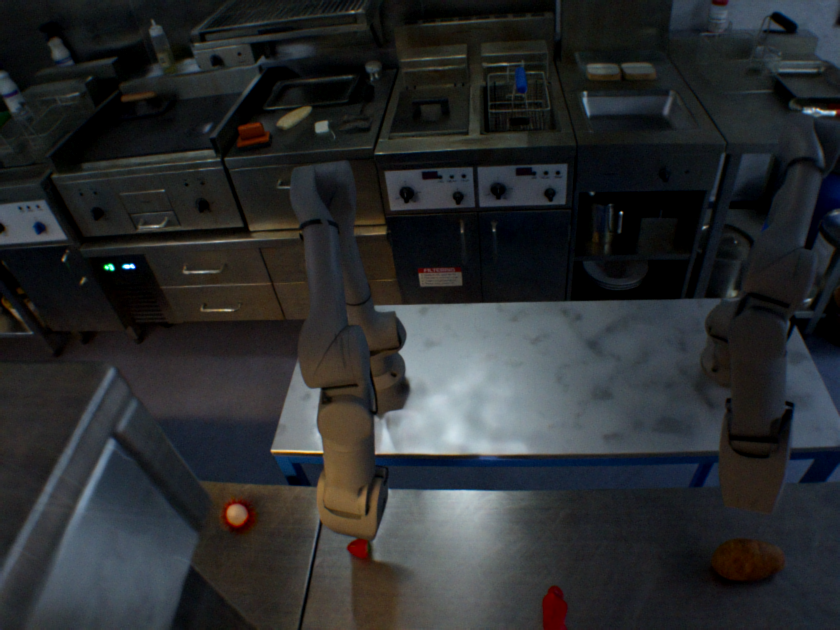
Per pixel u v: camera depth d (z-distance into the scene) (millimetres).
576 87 1969
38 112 2278
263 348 2475
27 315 2378
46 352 2603
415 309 1211
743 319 628
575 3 1981
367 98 2033
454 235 1944
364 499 733
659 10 1965
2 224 2050
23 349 2636
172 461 144
